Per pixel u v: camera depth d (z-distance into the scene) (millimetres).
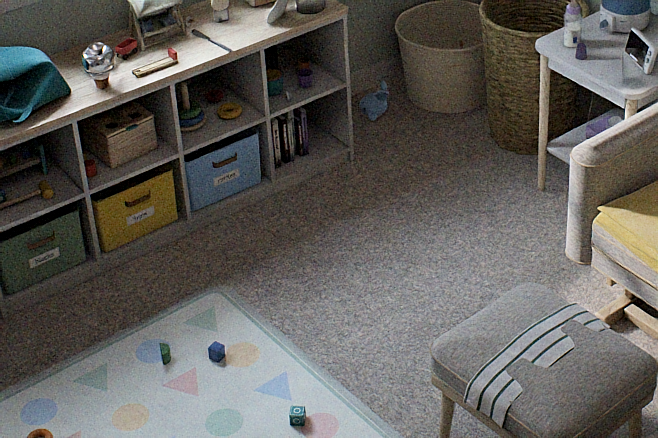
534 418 2902
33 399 3446
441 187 4369
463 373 3051
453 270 3969
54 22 3948
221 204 4177
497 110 4511
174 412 3411
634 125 3574
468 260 4012
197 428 3358
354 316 3778
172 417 3394
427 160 4517
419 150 4574
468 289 3886
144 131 3937
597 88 3943
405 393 3489
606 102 4648
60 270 3851
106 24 4080
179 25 4040
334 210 4255
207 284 3911
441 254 4041
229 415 3403
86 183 3779
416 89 4794
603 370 3018
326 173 4449
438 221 4197
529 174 4434
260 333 3699
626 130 3553
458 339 3129
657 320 3689
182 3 4021
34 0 3860
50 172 3880
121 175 3866
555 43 4082
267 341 3669
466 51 4644
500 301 3269
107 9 4063
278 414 3407
